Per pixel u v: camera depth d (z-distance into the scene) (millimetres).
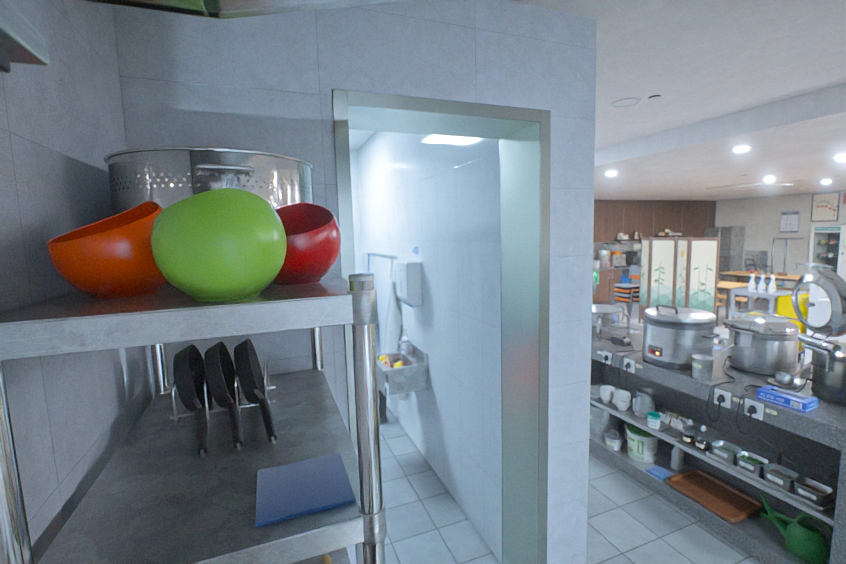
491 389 2201
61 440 710
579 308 1842
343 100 1368
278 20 1283
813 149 3908
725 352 2922
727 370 2558
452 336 2638
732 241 10829
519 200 1838
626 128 3649
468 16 1514
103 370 906
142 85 1170
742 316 2633
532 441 1869
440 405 2916
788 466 2275
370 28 1389
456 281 2525
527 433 1902
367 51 1392
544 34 1640
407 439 3617
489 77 1569
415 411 3464
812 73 2404
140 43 1158
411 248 3278
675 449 2877
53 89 768
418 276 3069
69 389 751
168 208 531
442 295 2747
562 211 1756
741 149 3801
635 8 1647
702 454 2428
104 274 599
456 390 2636
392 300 3644
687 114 3238
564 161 1735
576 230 1794
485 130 1779
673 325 2570
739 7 1654
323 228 732
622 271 10495
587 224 1813
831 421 1857
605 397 3167
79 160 860
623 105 2946
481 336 2268
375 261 4419
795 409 1987
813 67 2311
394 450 3438
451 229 2543
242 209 546
